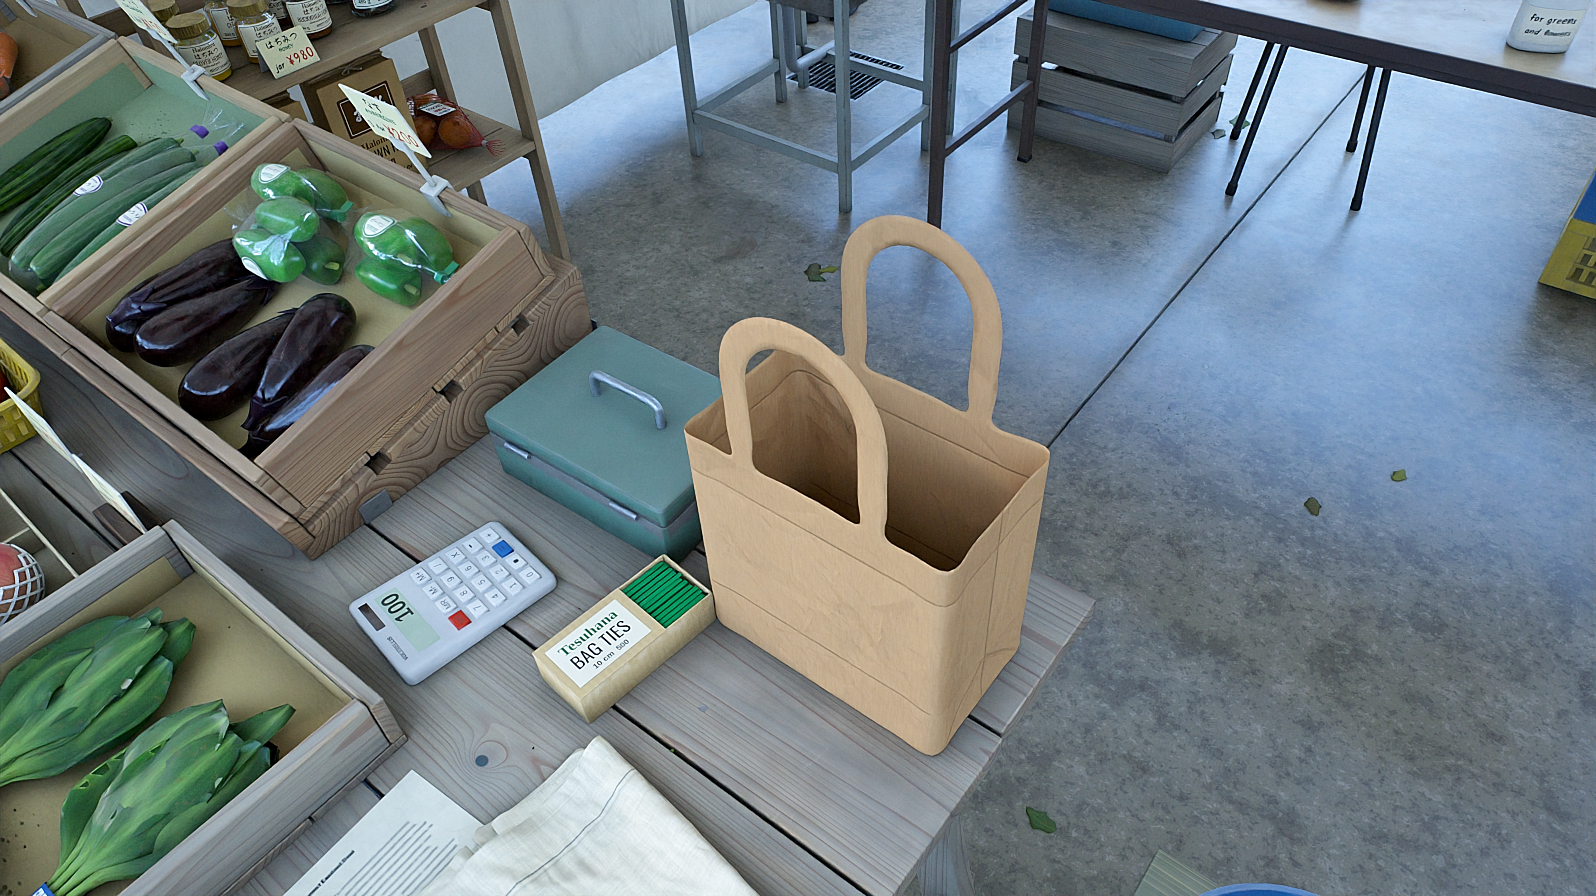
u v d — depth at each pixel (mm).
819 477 890
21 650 832
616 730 809
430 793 777
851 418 810
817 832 744
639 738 803
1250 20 1686
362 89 1968
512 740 806
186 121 1320
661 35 3000
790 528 710
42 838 756
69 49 1485
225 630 881
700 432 746
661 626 832
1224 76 2720
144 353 1011
